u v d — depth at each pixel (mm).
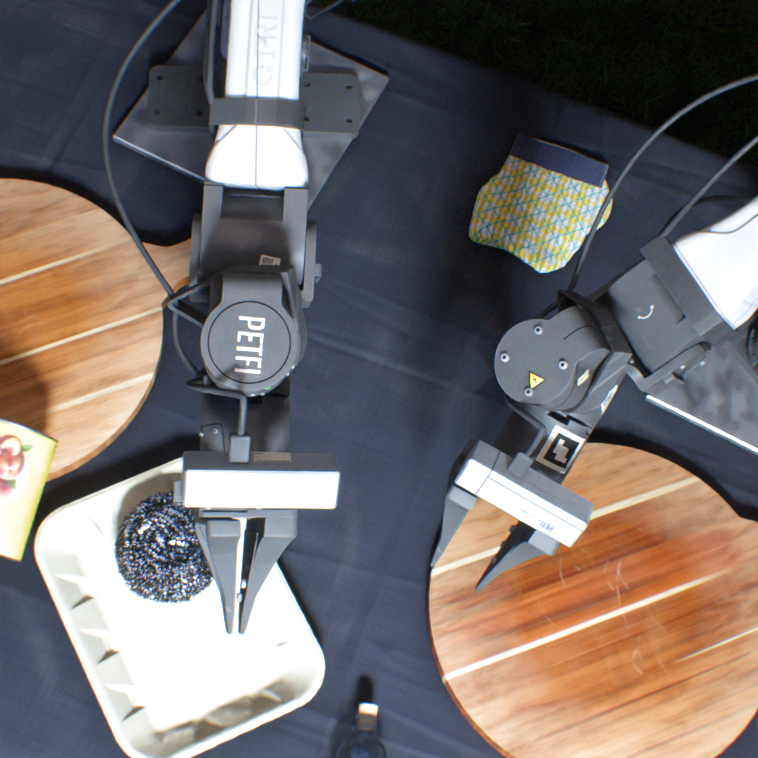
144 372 1245
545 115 1433
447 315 1323
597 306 1010
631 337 1022
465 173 1392
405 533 1229
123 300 1271
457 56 1454
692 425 1305
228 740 1136
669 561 1228
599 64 2398
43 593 1168
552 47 2419
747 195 1423
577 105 1444
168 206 1337
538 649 1181
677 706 1174
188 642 1164
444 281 1338
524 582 1205
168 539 1161
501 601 1195
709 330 986
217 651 1164
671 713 1171
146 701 1139
